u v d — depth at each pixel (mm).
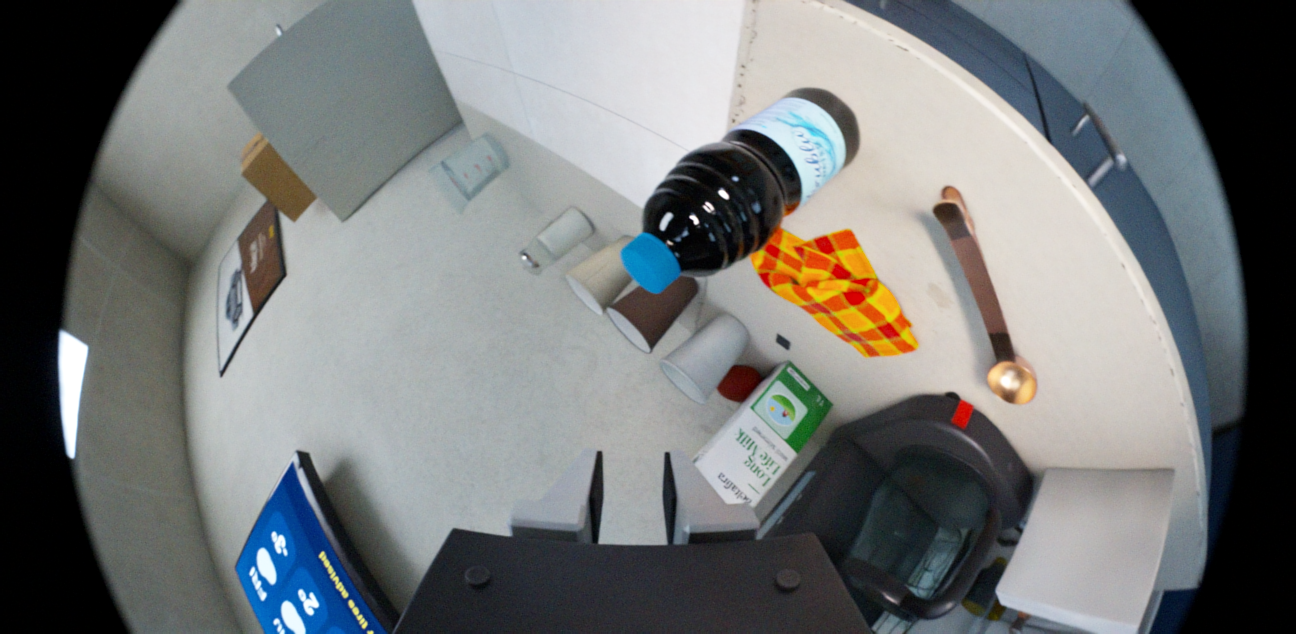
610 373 645
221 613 332
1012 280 150
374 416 621
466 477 586
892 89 135
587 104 341
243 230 882
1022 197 113
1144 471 78
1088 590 80
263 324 713
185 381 654
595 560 78
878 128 162
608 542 552
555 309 688
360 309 706
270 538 427
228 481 542
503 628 55
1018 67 180
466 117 634
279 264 771
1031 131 92
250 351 684
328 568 424
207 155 682
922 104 128
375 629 394
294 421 614
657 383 638
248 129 861
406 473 585
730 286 440
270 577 394
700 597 67
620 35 228
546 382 642
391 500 566
